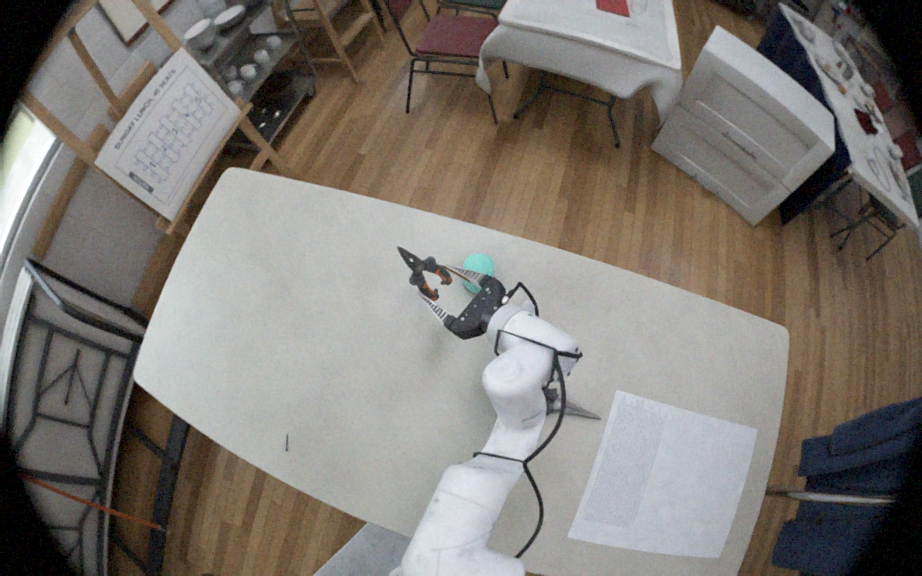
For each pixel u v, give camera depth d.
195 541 1.289
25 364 0.761
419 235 0.952
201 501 1.367
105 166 0.864
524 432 0.535
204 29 1.154
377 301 0.899
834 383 1.423
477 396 0.821
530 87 2.091
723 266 1.681
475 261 0.831
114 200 1.326
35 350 0.821
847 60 1.386
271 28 1.939
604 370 0.828
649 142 1.941
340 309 0.895
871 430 0.477
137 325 1.407
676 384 0.807
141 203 1.061
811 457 0.678
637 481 0.738
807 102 1.130
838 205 1.805
